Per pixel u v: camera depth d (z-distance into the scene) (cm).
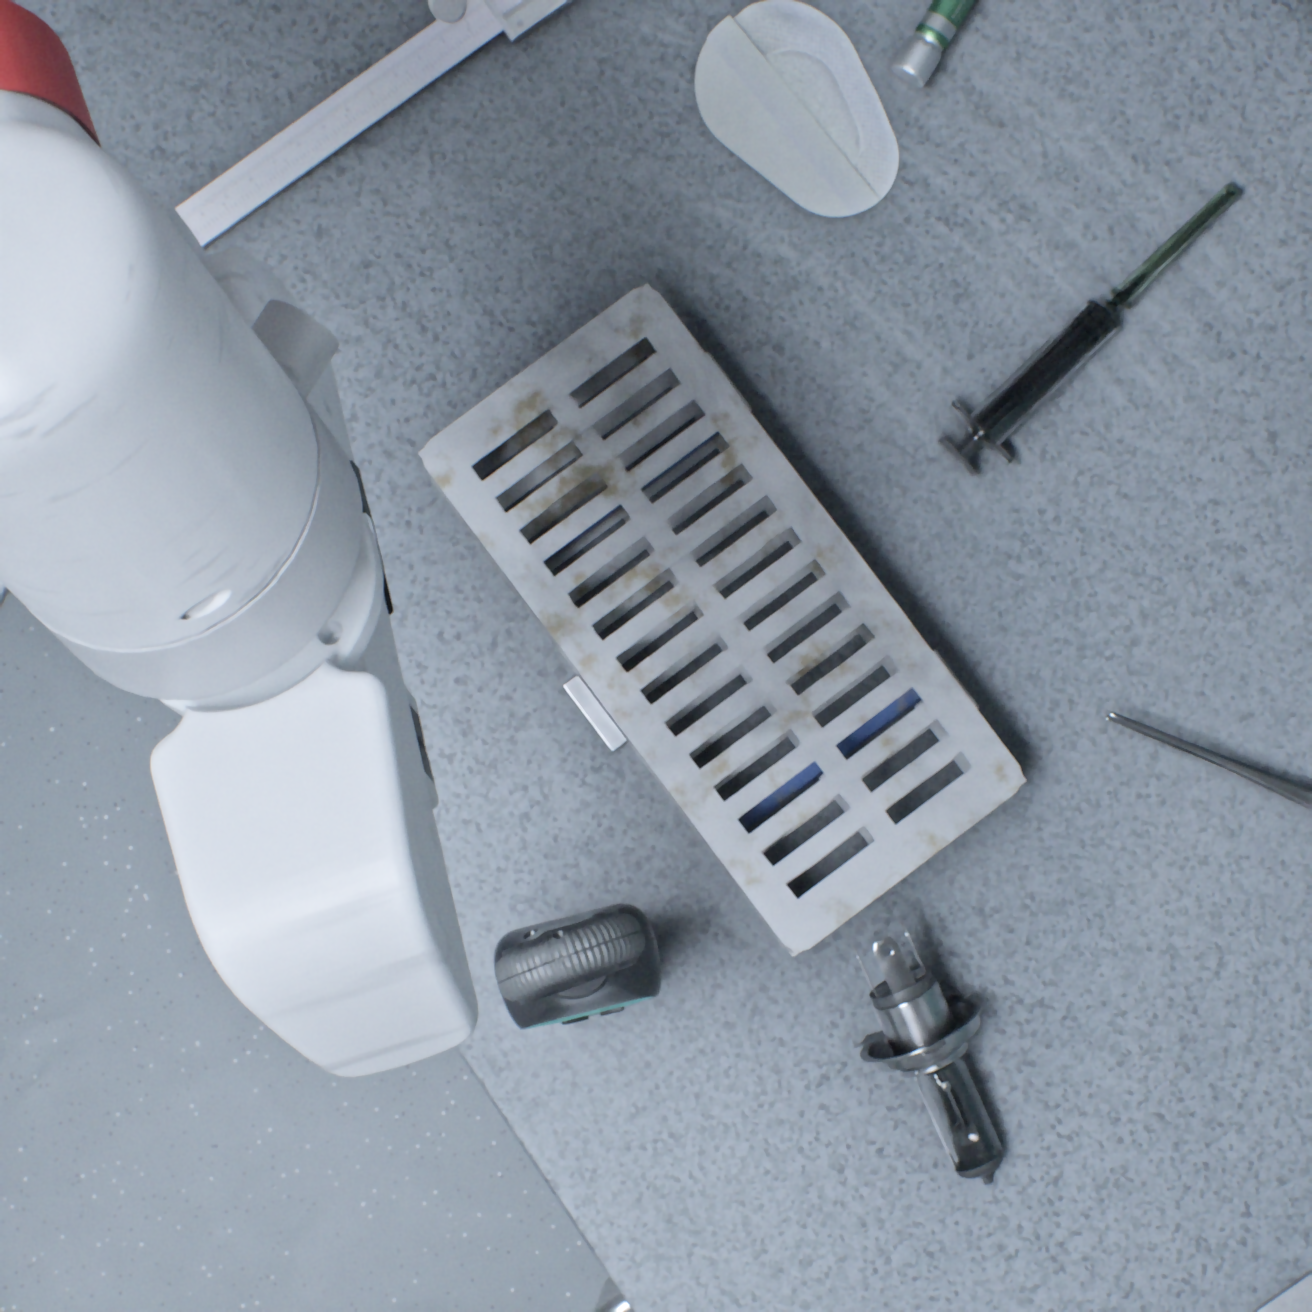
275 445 72.3
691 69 117.9
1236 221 117.5
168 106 118.0
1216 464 117.0
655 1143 115.6
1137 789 116.3
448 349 117.4
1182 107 117.8
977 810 112.9
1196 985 115.9
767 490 113.6
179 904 208.3
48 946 208.2
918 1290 115.3
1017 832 116.2
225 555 72.2
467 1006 80.1
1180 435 117.1
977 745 113.0
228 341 70.0
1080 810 116.3
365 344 117.4
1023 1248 115.3
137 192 67.0
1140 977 115.9
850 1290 115.3
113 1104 207.6
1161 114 117.8
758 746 113.1
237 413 70.4
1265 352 117.2
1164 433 117.1
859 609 113.3
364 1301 206.8
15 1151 207.4
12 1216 207.2
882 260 117.5
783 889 112.8
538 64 118.0
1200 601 116.7
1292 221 117.5
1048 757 116.4
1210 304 117.3
